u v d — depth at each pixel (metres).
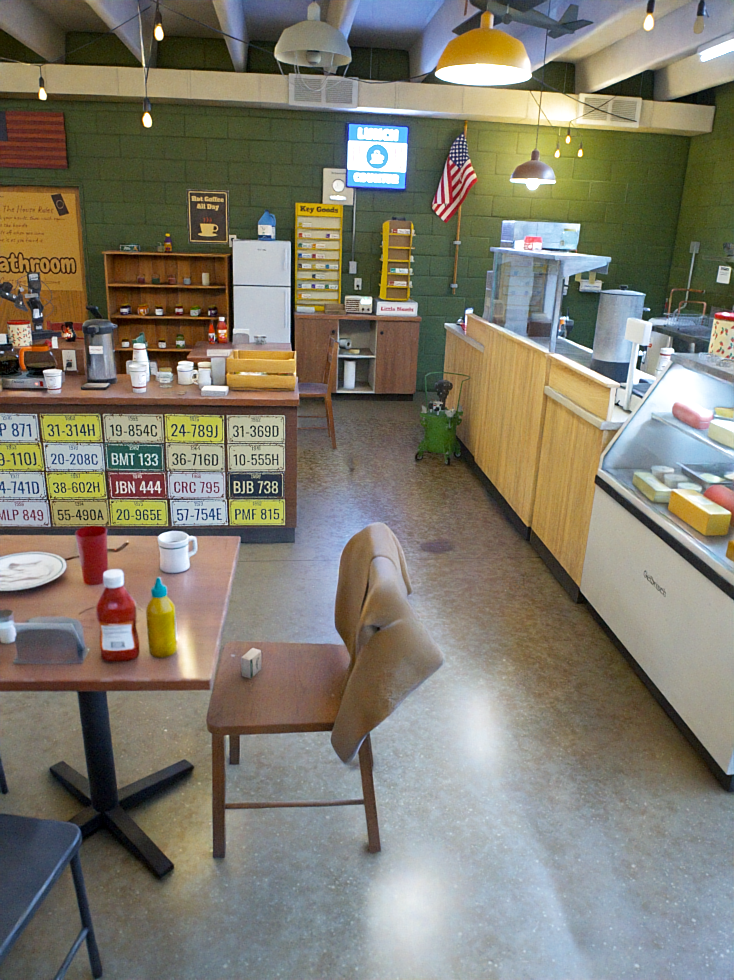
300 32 2.630
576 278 4.124
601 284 7.708
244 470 3.853
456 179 7.175
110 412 3.675
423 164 7.115
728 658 2.248
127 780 2.263
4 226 6.960
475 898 1.904
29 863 1.419
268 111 6.806
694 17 4.888
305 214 7.045
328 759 2.395
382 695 1.702
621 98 6.695
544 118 6.715
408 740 2.500
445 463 5.464
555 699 2.752
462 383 5.330
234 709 1.913
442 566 3.814
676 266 7.606
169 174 6.901
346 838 2.082
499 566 3.839
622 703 2.740
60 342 5.582
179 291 7.263
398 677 1.716
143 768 2.317
